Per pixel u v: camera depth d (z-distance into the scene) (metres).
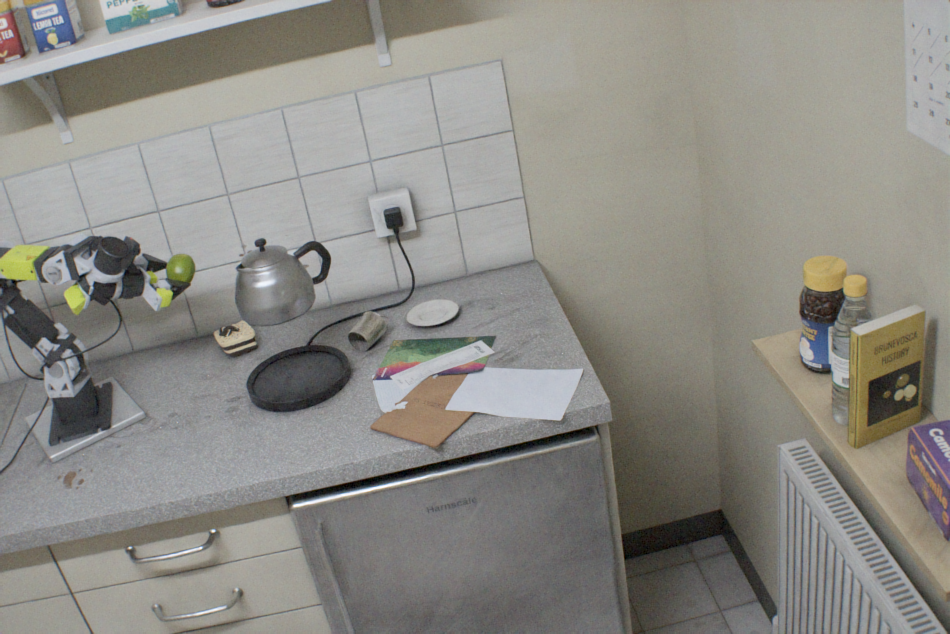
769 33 1.667
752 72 1.790
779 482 1.841
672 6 2.081
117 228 2.120
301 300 1.869
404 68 2.066
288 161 2.112
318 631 1.962
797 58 1.581
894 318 1.292
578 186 2.234
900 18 1.228
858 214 1.500
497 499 1.825
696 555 2.689
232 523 1.820
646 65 2.131
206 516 1.806
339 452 1.778
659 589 2.607
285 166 2.115
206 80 2.019
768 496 2.257
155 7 1.813
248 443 1.852
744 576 2.584
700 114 2.145
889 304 1.461
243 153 2.090
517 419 1.771
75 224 2.102
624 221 2.286
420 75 2.076
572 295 2.350
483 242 2.253
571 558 1.912
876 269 1.480
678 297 2.391
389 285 2.268
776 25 1.629
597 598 1.968
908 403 1.354
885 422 1.354
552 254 2.297
